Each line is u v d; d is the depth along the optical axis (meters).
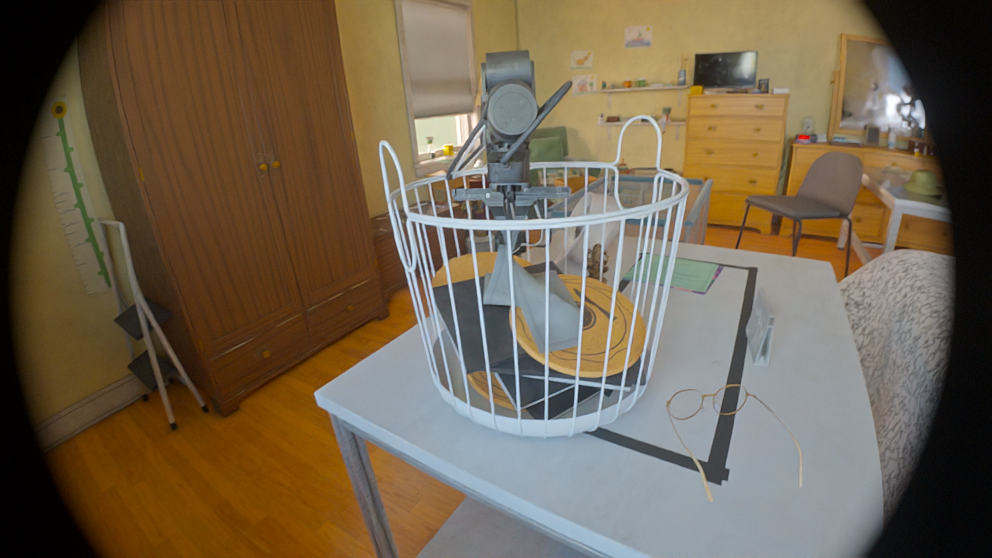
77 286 1.675
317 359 2.232
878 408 0.850
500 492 0.491
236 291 1.794
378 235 2.673
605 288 0.653
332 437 1.670
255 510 1.342
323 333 2.237
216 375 1.756
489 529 1.010
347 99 2.123
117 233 1.800
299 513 1.331
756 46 3.413
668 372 0.668
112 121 1.352
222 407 1.791
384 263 2.744
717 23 3.511
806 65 3.248
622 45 4.041
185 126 1.495
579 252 1.092
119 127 1.324
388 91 3.133
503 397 0.601
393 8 3.015
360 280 2.409
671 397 0.554
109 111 1.341
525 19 4.456
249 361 1.888
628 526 0.426
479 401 0.635
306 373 2.114
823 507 0.405
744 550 0.380
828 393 0.573
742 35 3.440
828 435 0.499
